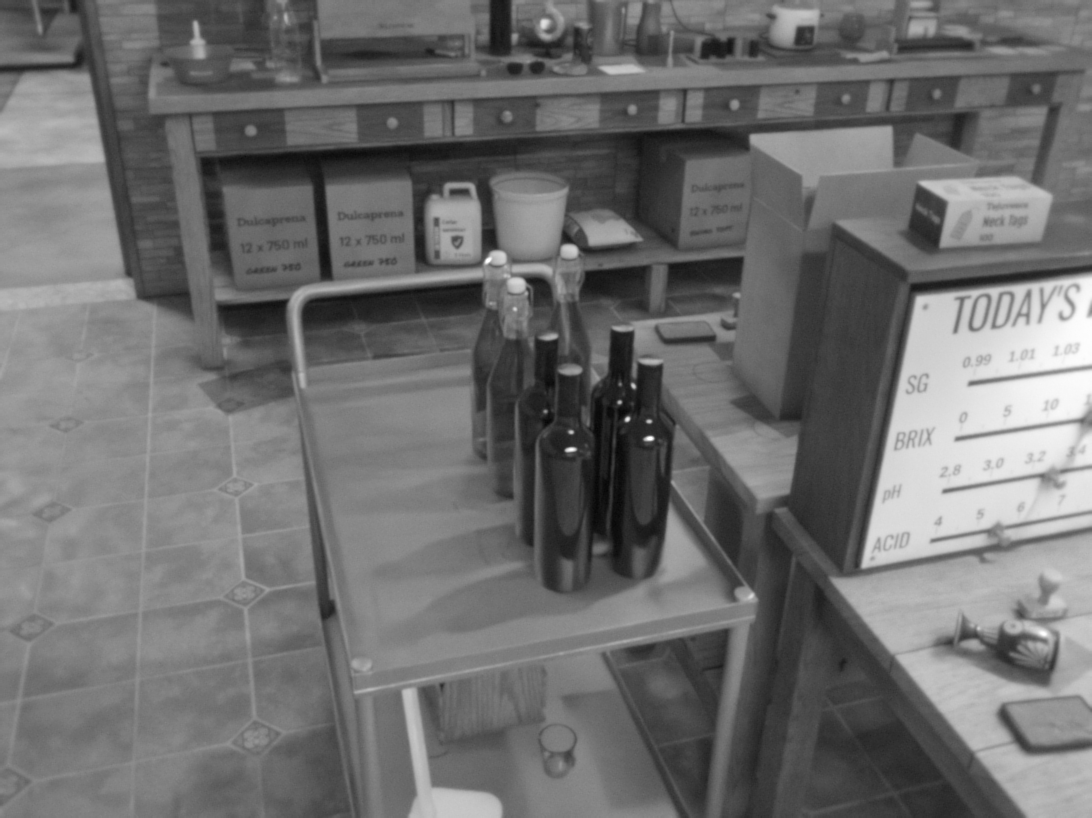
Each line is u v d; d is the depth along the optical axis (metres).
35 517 2.691
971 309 1.195
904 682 1.214
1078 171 4.820
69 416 3.127
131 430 3.066
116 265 4.130
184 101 2.976
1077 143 4.747
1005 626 1.207
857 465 1.291
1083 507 1.411
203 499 2.775
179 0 3.454
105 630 2.333
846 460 1.314
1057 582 1.262
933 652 1.234
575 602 1.344
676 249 3.851
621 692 1.898
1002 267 1.179
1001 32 4.135
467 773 1.735
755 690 1.775
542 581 1.361
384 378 1.851
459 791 1.690
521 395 1.364
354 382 1.835
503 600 1.344
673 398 1.780
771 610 1.695
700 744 2.088
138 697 2.164
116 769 2.002
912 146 1.740
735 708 1.405
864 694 2.216
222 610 2.399
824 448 1.362
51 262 4.142
